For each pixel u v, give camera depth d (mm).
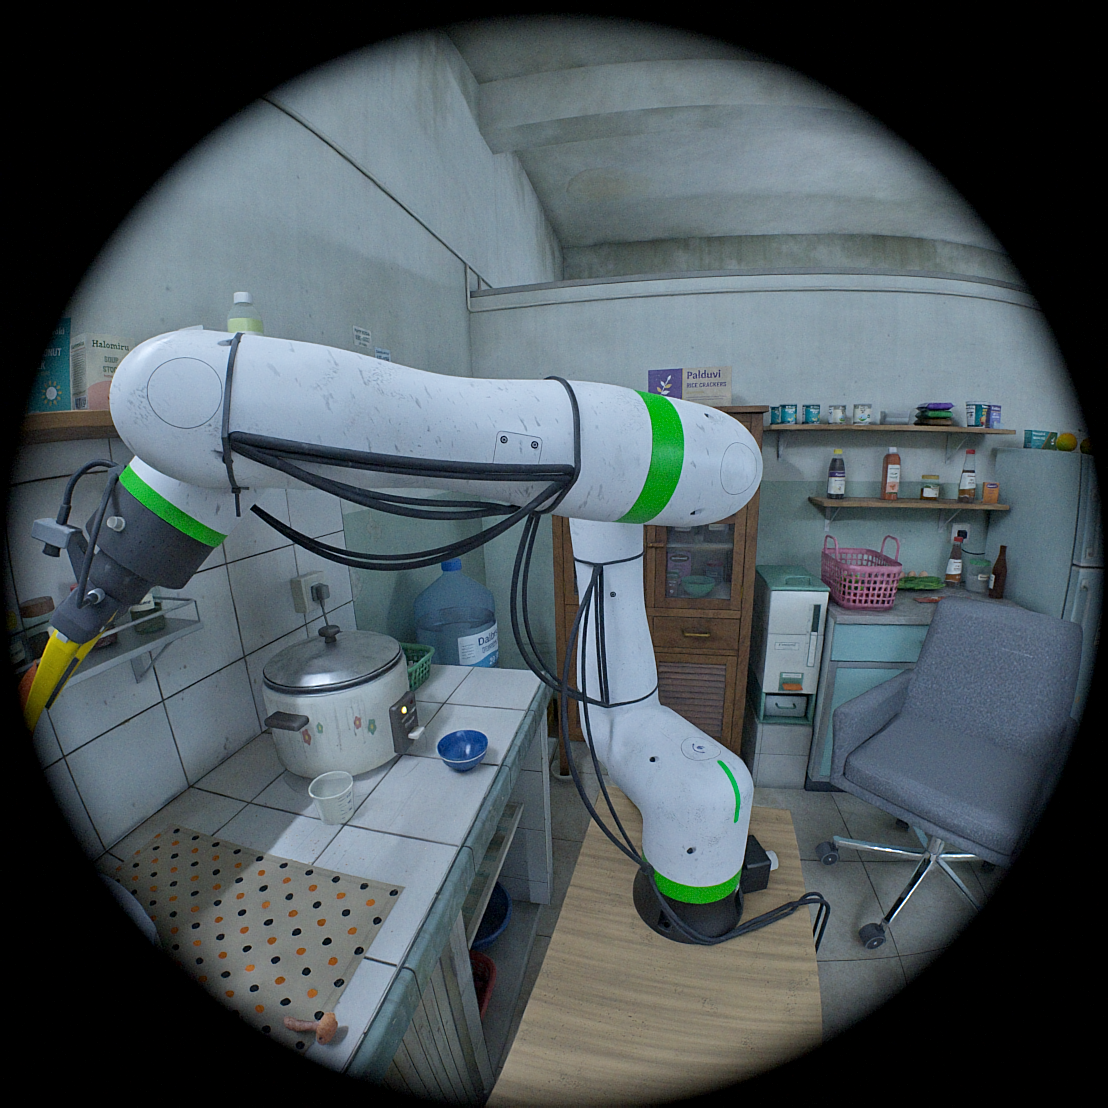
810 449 1991
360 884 615
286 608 1076
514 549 2368
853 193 3078
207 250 807
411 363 1641
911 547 1990
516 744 943
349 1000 453
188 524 373
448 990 627
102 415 493
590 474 378
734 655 1776
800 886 635
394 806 775
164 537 364
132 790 688
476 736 915
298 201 1034
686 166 2920
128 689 698
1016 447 1671
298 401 284
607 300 2017
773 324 1905
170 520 362
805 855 1557
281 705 787
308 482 299
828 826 1677
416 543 1710
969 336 1740
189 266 774
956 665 1371
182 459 272
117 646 612
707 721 1863
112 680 671
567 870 1573
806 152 2627
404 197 1518
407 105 1464
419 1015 542
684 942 566
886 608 1655
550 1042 451
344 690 797
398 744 875
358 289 1311
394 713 860
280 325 1027
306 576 1106
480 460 352
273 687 807
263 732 989
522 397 359
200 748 835
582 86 2002
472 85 2008
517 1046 447
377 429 311
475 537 393
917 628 1599
